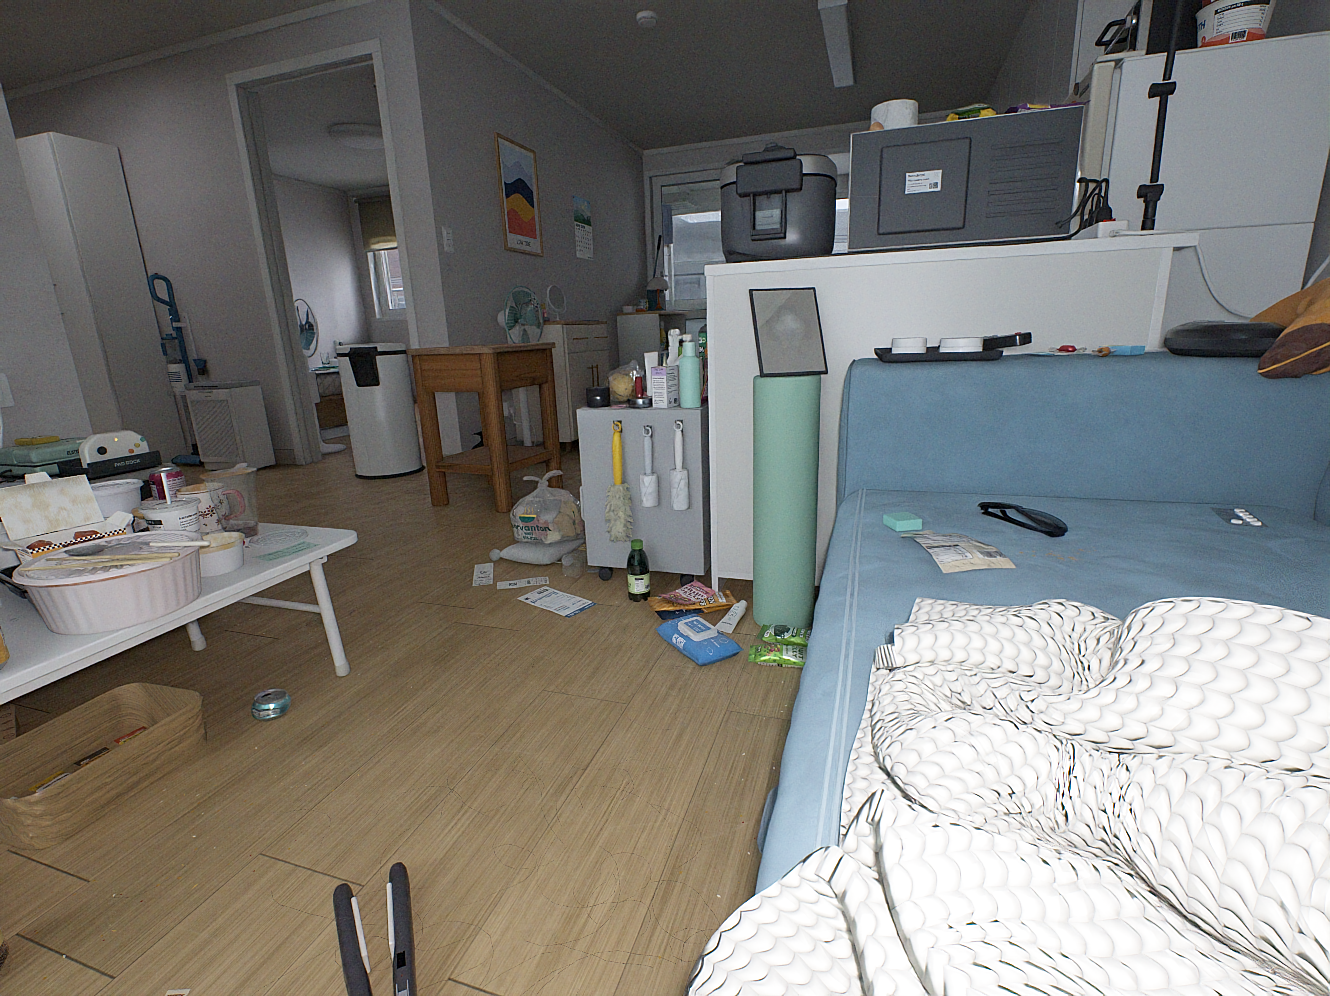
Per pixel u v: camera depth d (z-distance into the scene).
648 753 1.096
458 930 0.780
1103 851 0.306
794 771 0.445
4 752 1.022
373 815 0.976
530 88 3.929
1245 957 0.273
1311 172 1.441
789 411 1.369
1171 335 1.085
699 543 1.708
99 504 1.230
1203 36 1.494
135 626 0.926
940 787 0.321
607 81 4.130
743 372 1.557
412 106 3.030
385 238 6.839
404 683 1.350
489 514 2.608
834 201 1.539
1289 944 0.234
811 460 1.413
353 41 3.039
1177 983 0.218
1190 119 1.485
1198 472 0.996
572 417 3.811
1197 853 0.261
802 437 1.387
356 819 0.969
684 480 1.635
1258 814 0.251
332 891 0.842
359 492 3.077
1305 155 1.436
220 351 3.831
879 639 0.596
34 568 0.897
